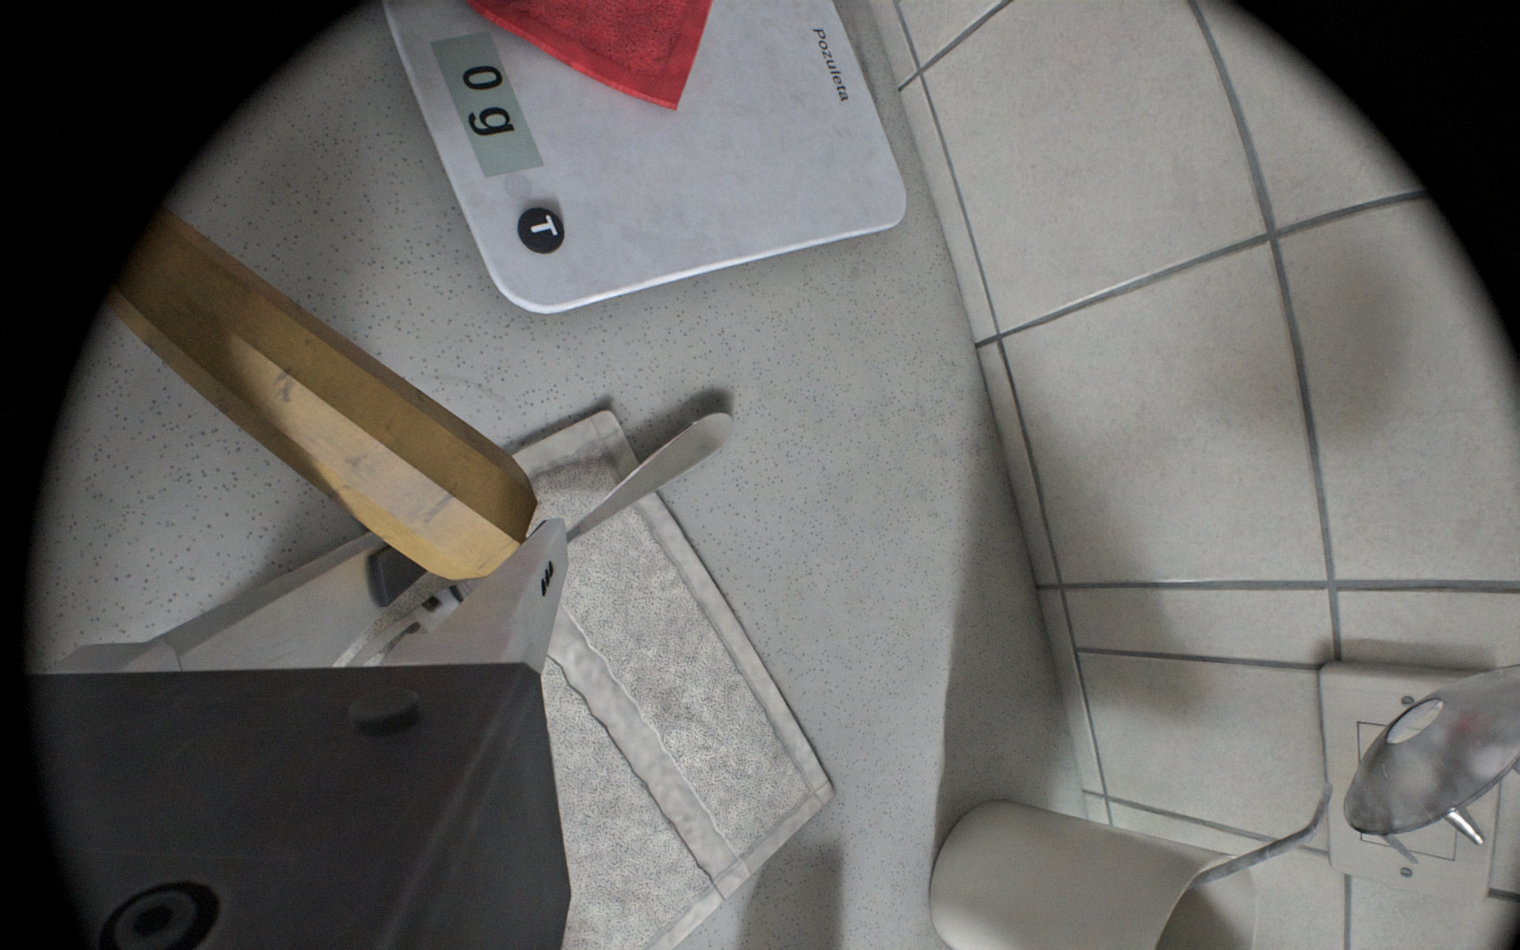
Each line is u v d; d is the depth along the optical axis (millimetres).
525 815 63
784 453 324
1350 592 276
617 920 291
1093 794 460
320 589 121
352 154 220
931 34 319
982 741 406
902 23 329
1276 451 280
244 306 102
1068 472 374
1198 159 252
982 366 392
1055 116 292
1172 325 294
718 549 309
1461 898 265
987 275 362
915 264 360
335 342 119
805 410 329
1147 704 393
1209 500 315
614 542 281
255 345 104
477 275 248
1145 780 416
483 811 51
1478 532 224
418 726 58
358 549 140
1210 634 342
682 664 300
